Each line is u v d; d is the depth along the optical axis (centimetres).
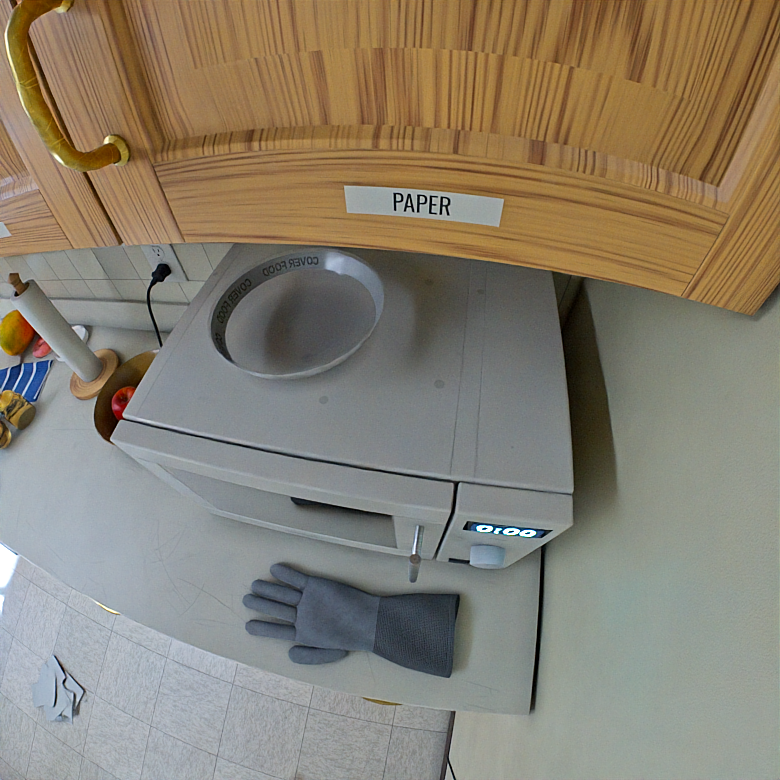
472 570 55.3
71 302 78.3
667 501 27.7
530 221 17.6
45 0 7.3
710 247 16.0
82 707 93.7
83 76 12.0
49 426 67.8
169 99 14.2
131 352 80.1
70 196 18.5
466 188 16.7
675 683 19.7
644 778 17.7
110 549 54.2
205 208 19.3
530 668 46.6
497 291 48.0
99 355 78.0
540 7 9.6
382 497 32.9
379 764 96.6
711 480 22.5
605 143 14.1
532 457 34.9
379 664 47.3
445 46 11.6
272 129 15.8
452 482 34.6
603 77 11.3
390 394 38.8
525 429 36.6
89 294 76.6
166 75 13.0
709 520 21.8
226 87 13.7
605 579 35.5
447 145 15.2
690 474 25.2
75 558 52.3
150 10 10.1
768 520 16.3
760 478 17.7
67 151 12.4
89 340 82.9
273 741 99.2
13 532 53.0
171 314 77.3
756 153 11.4
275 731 101.4
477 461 34.7
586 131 13.8
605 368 45.4
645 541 29.8
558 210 16.7
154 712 99.2
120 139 15.2
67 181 17.5
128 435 35.7
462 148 15.2
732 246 15.5
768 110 9.8
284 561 55.6
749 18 7.3
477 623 50.7
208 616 49.8
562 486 33.2
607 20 9.3
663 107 11.6
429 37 11.3
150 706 100.3
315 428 36.5
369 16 10.8
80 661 104.8
